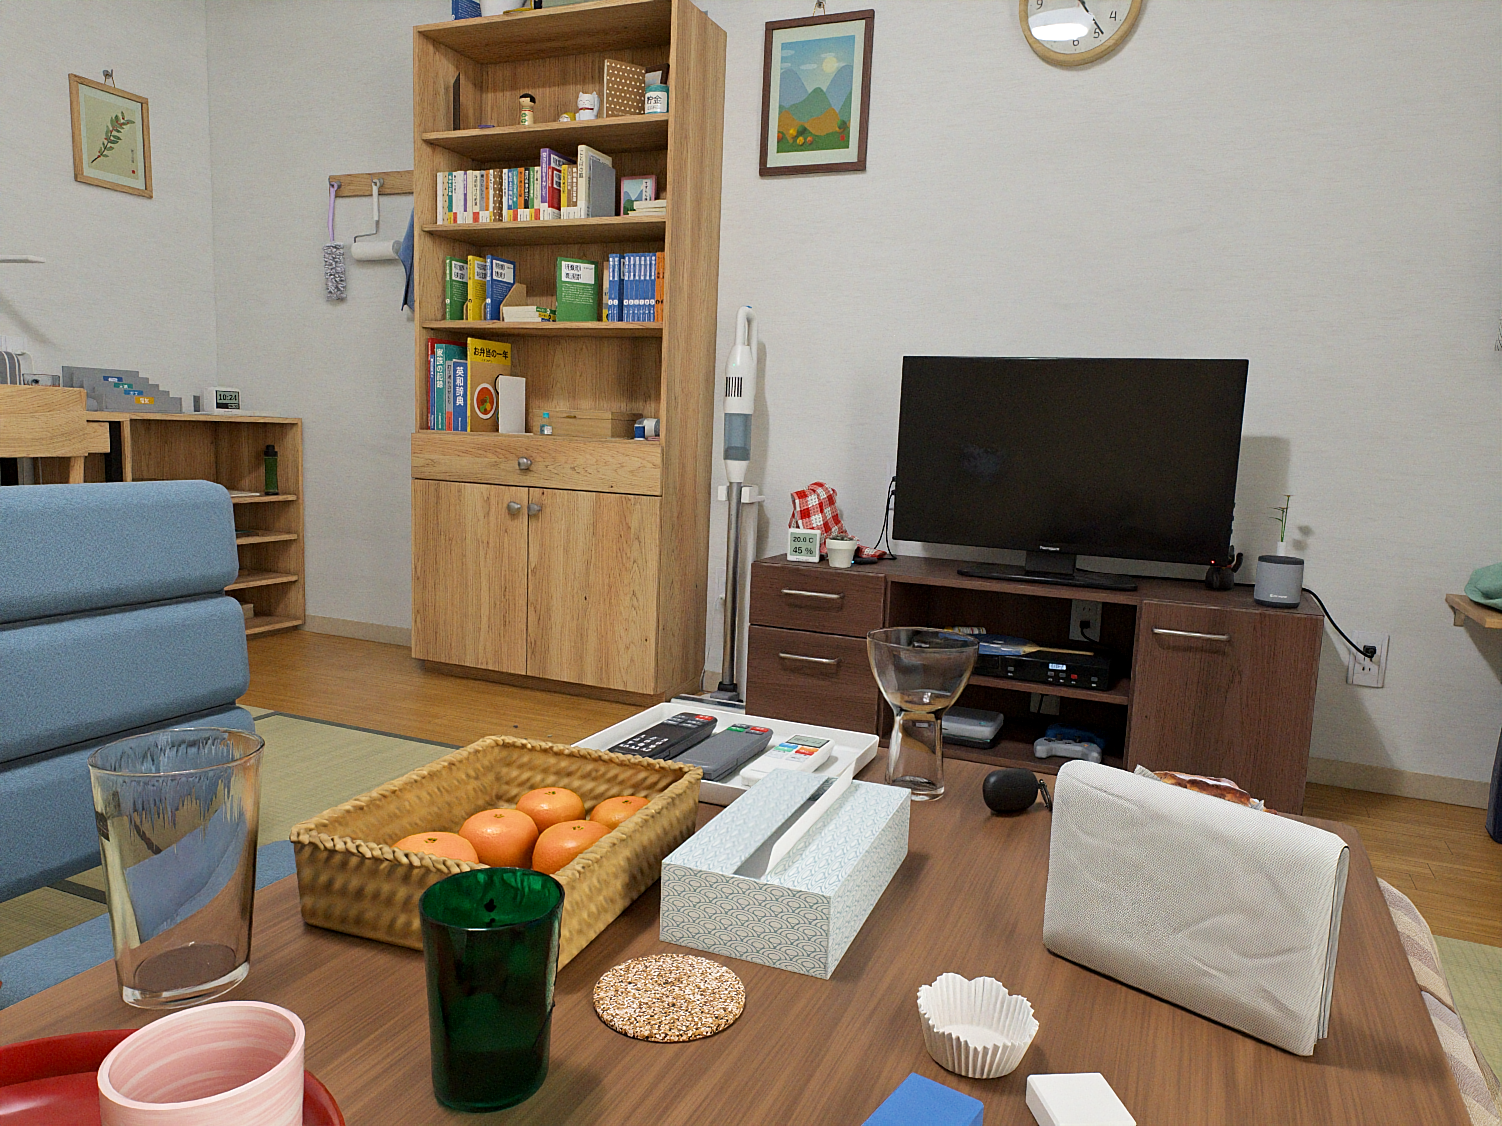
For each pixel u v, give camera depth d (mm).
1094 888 670
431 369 2953
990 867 834
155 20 3322
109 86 3189
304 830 685
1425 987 733
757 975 656
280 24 3358
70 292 3152
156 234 3384
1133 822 648
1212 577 2331
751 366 2657
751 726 1121
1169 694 2135
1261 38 2298
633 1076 550
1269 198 2324
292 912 715
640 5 2580
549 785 887
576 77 2953
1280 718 2059
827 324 2752
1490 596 2068
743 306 2666
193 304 3525
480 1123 510
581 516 2760
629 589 2726
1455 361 2222
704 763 990
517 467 2823
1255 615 2057
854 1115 526
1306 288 2314
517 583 2863
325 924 687
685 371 2729
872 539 2766
